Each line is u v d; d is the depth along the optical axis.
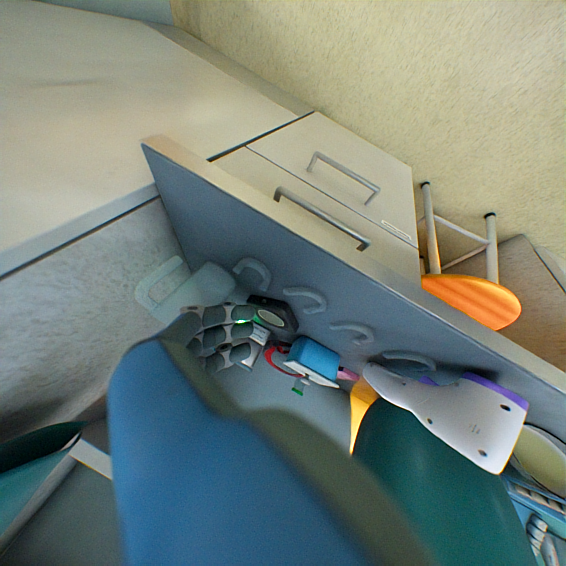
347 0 0.437
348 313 0.214
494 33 0.389
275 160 0.305
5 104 0.186
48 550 0.328
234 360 0.217
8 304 0.137
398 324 0.186
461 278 0.384
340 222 0.203
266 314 0.307
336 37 0.486
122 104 0.250
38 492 0.314
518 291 0.547
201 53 0.484
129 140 0.216
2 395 0.170
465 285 0.386
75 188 0.161
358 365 0.350
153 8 0.493
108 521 0.362
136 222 0.199
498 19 0.377
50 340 0.183
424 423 0.194
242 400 0.534
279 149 0.332
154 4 0.491
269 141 0.336
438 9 0.397
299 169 0.315
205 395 0.066
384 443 0.346
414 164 0.615
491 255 0.514
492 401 0.162
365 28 0.456
